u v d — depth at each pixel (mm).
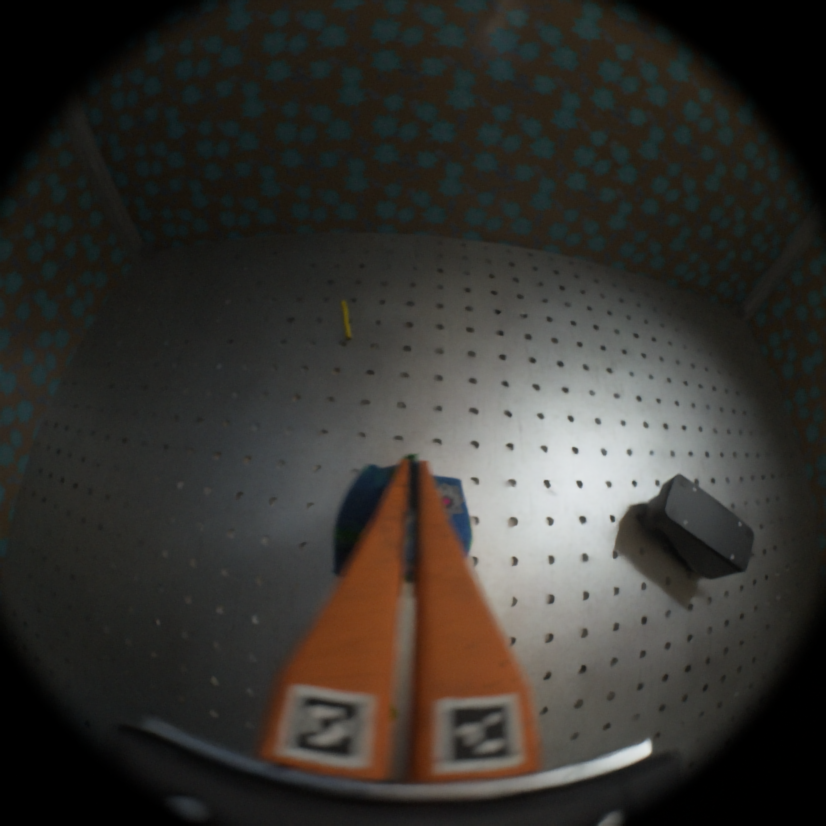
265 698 275
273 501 409
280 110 411
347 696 53
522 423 461
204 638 303
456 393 481
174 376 484
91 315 551
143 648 279
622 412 475
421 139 475
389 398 474
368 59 335
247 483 407
